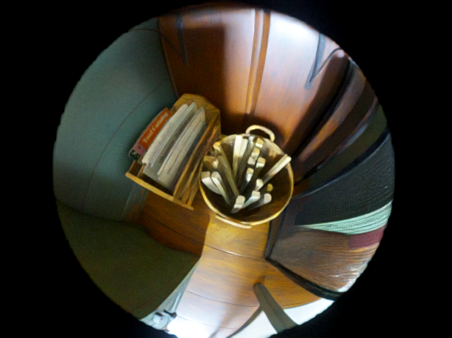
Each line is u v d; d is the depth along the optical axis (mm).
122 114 315
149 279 166
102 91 179
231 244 530
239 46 255
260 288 366
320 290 95
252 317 210
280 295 378
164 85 450
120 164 388
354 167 128
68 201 128
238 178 590
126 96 292
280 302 350
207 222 573
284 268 290
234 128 672
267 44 216
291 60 236
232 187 539
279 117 488
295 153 607
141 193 560
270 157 503
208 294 409
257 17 113
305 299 316
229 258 501
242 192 627
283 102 411
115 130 312
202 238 542
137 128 420
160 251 362
